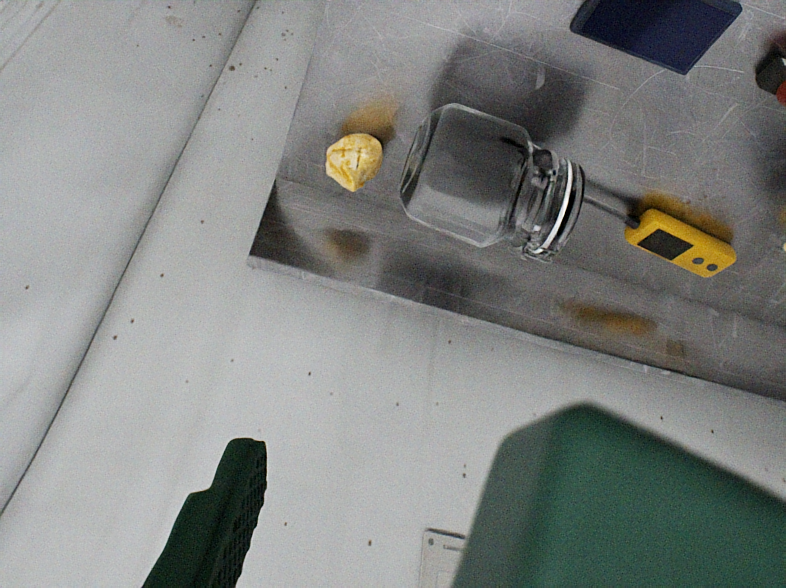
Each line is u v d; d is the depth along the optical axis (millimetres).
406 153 676
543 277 751
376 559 570
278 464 594
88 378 588
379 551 574
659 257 753
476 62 586
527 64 583
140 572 515
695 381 734
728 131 614
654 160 649
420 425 659
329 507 584
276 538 556
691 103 596
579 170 581
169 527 537
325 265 670
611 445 53
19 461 535
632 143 636
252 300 687
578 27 539
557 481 51
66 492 531
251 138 823
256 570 537
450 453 651
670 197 683
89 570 508
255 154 809
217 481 179
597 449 52
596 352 711
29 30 819
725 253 707
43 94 766
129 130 773
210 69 876
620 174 667
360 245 699
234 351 647
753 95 583
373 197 729
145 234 696
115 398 585
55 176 704
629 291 780
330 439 623
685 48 540
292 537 560
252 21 963
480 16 553
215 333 652
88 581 505
